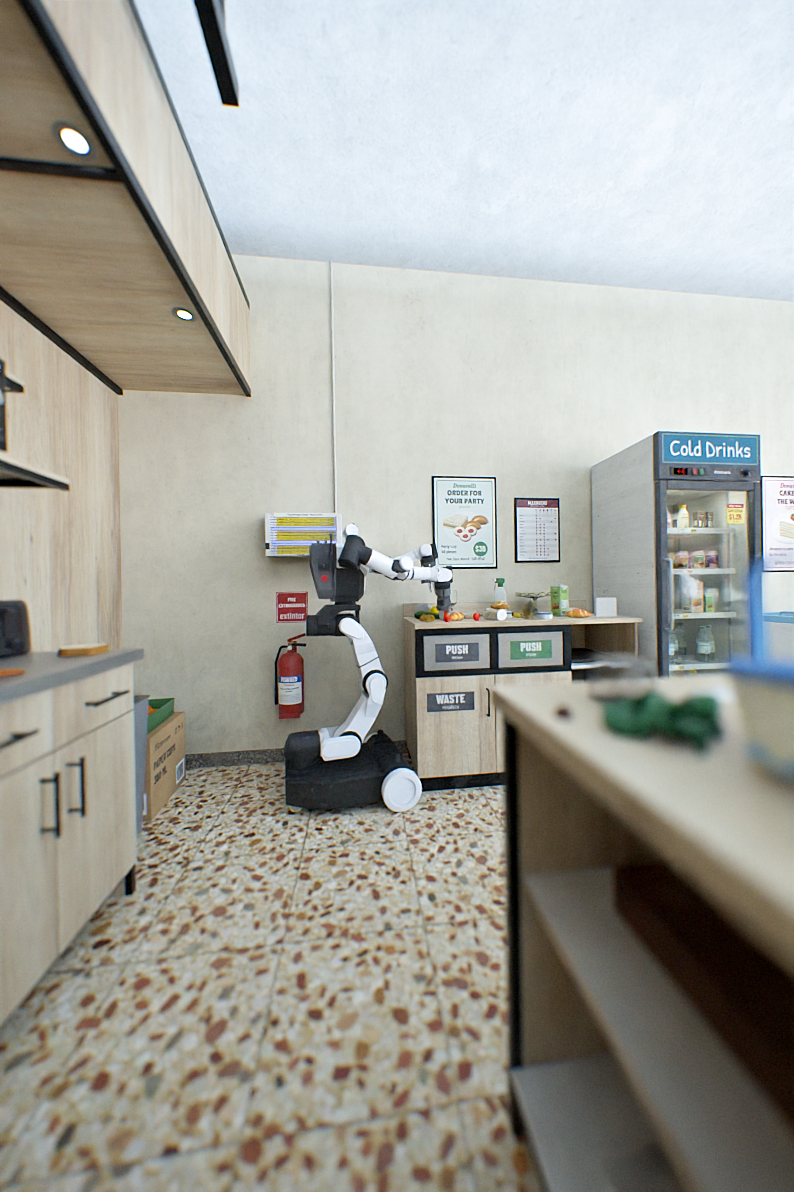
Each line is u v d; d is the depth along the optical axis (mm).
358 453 2613
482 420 2718
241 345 2339
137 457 2444
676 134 1885
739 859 291
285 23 1494
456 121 1817
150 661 2455
